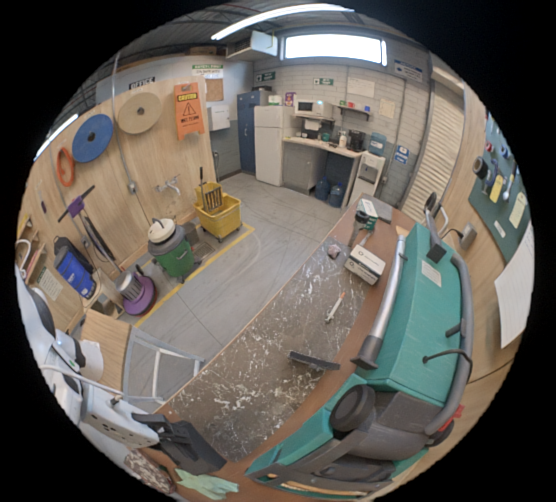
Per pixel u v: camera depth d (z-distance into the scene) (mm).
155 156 1058
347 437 109
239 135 2582
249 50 852
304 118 2053
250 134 2434
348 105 1411
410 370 154
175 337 1093
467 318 154
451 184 593
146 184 1144
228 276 1518
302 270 489
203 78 797
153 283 1314
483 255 229
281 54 1170
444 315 201
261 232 1933
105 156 618
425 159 1246
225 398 256
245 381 288
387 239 603
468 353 101
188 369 937
